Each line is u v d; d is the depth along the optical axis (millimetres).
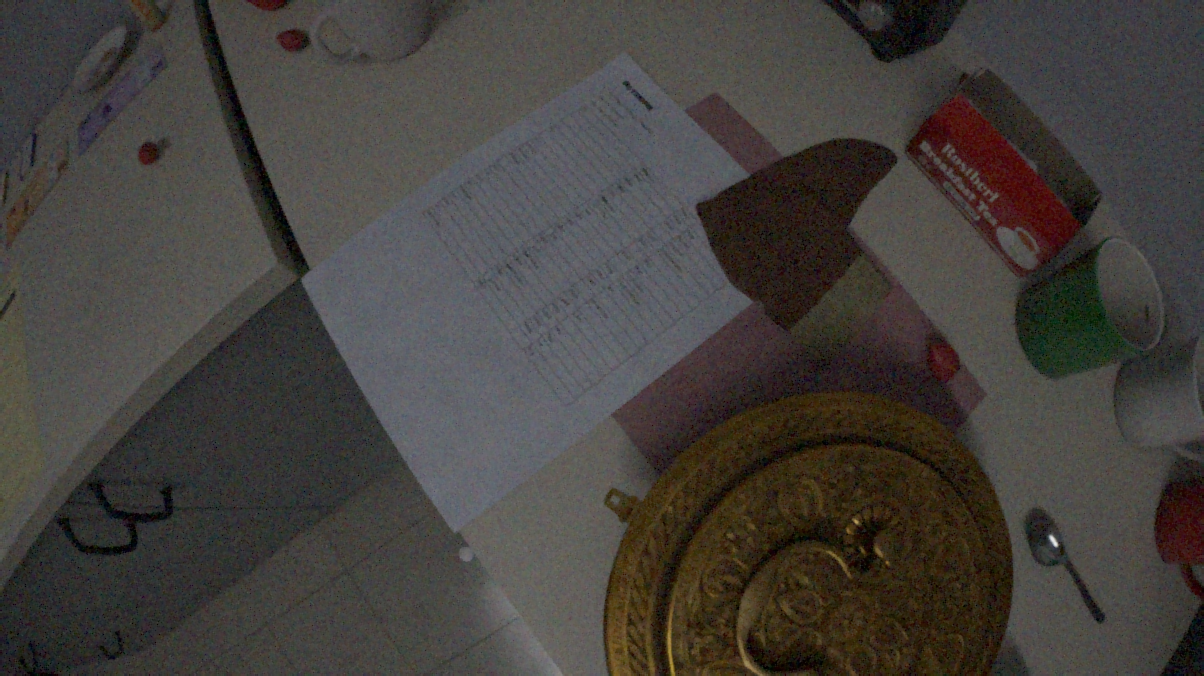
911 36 347
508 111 387
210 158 388
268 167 382
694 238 357
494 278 352
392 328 345
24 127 416
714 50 401
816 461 244
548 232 359
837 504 239
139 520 452
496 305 347
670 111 383
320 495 946
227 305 355
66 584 478
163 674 1037
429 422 330
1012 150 290
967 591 225
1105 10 258
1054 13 307
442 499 318
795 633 225
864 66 399
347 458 883
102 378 339
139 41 448
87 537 457
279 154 385
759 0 417
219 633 1084
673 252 355
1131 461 311
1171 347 272
